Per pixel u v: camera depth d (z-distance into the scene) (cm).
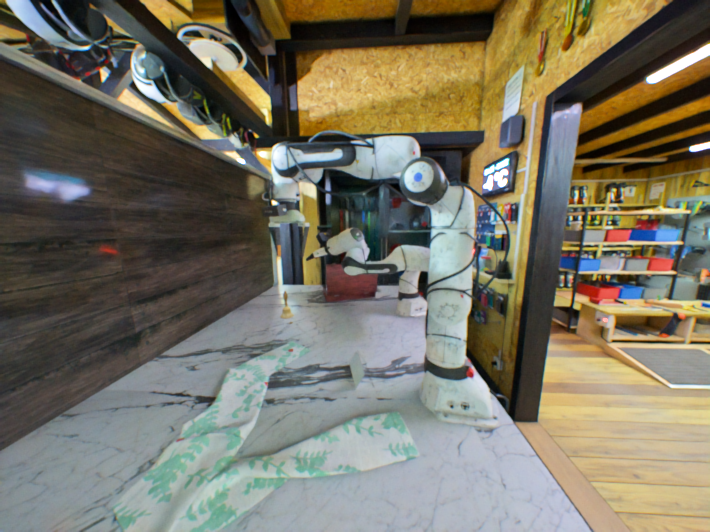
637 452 142.4
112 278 79.9
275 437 58.8
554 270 146.3
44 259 63.3
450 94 217.3
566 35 120.2
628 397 187.7
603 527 107.2
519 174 161.4
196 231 118.0
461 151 228.9
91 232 73.9
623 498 118.5
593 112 244.5
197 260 118.7
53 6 89.0
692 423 162.7
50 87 64.5
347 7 183.0
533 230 146.3
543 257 145.3
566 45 119.8
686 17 77.2
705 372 210.9
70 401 68.8
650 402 182.3
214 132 173.6
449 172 232.8
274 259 208.4
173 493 45.9
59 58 210.7
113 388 77.4
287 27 186.6
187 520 41.9
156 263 96.2
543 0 138.8
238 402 69.6
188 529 40.6
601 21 103.6
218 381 80.5
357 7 183.3
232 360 93.2
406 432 59.4
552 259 145.2
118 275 81.8
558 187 137.9
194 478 47.2
